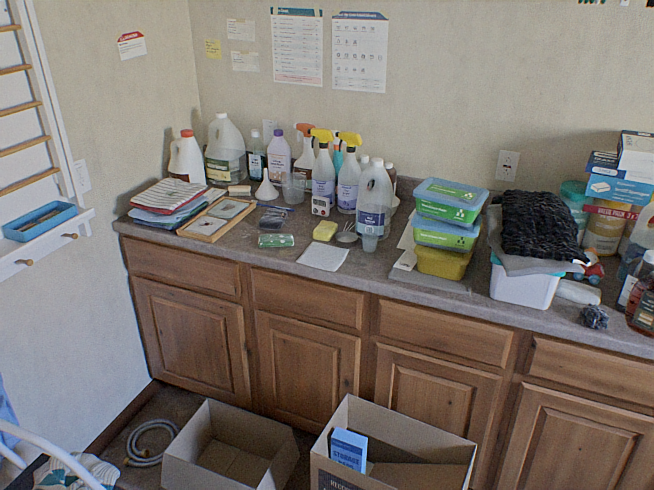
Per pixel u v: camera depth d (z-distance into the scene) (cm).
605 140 172.3
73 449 197.6
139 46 188.2
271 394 203.3
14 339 163.3
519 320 144.1
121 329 209.7
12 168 149.9
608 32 158.0
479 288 155.8
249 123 223.3
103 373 204.8
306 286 169.8
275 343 189.4
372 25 184.1
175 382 225.5
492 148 187.9
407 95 191.0
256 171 222.0
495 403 162.5
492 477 180.1
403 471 173.1
